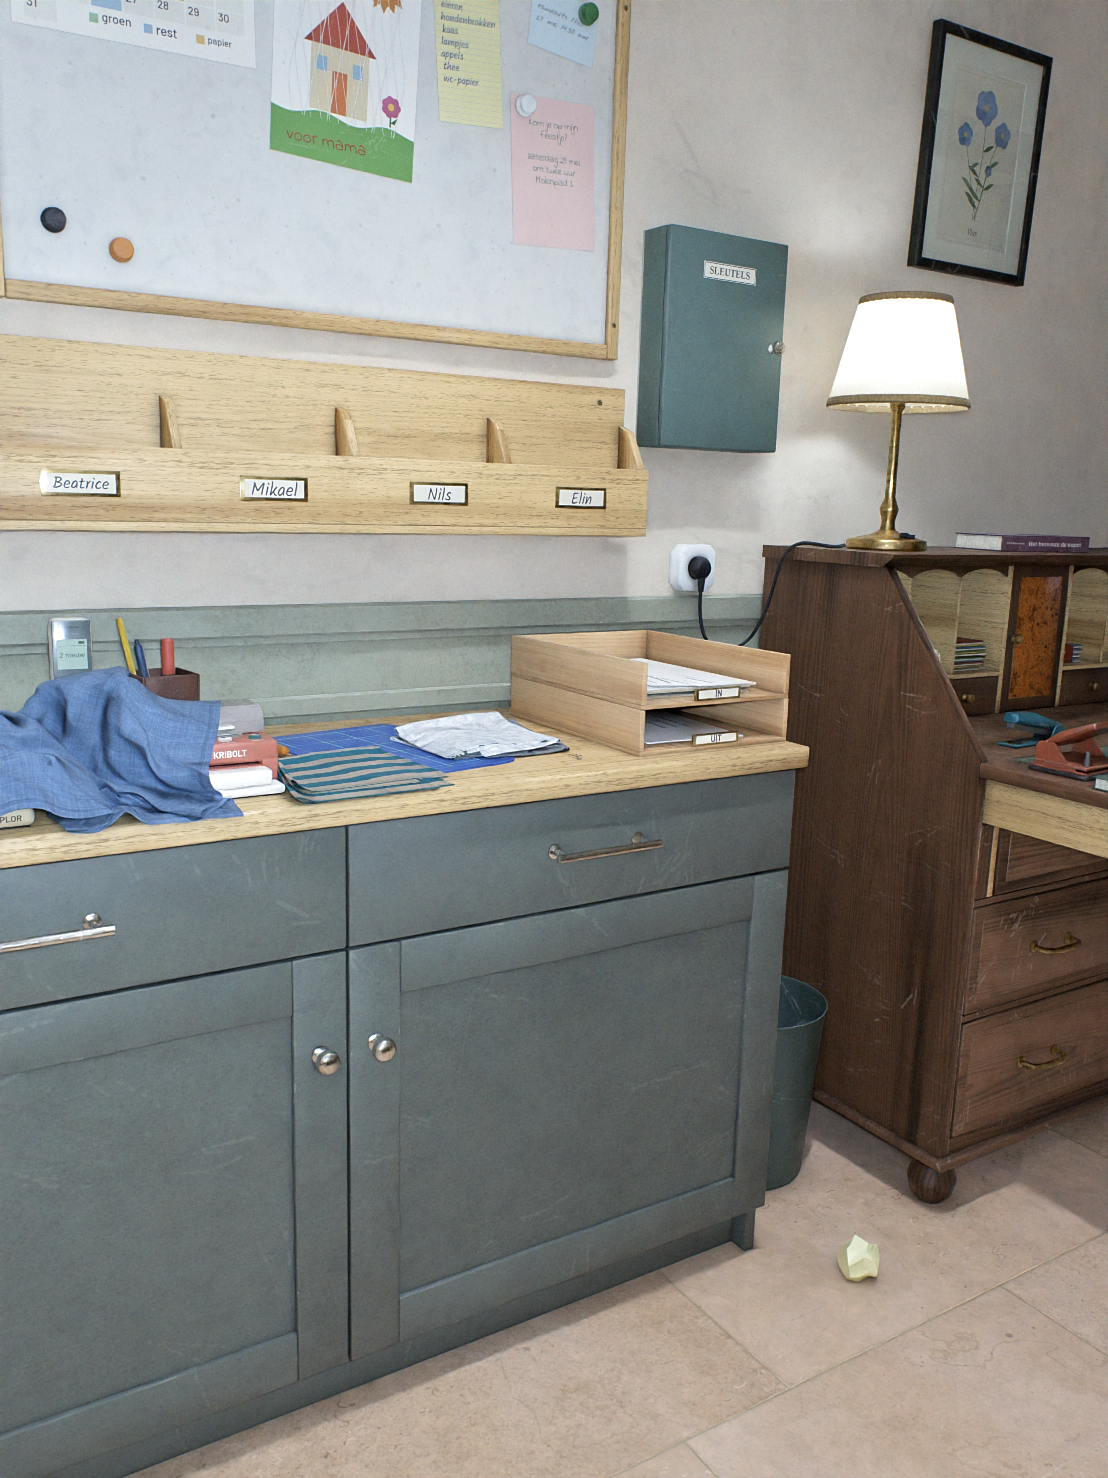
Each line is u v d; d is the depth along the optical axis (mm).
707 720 1847
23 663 1572
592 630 2033
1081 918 2035
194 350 1615
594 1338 1663
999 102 2298
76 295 1508
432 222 1750
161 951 1261
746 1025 1750
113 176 1514
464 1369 1596
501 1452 1459
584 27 1821
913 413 2190
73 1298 1285
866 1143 2196
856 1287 1789
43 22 1442
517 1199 1588
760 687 1765
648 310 1959
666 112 1938
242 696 1737
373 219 1702
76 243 1506
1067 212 2491
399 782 1403
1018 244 2407
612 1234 1683
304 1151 1396
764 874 1715
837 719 2062
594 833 1538
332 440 1728
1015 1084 2020
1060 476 2632
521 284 1844
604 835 1547
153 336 1584
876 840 2010
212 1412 1393
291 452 1699
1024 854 1917
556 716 1762
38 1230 1252
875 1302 1756
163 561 1644
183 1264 1347
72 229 1500
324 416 1715
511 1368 1601
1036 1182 2083
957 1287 1795
